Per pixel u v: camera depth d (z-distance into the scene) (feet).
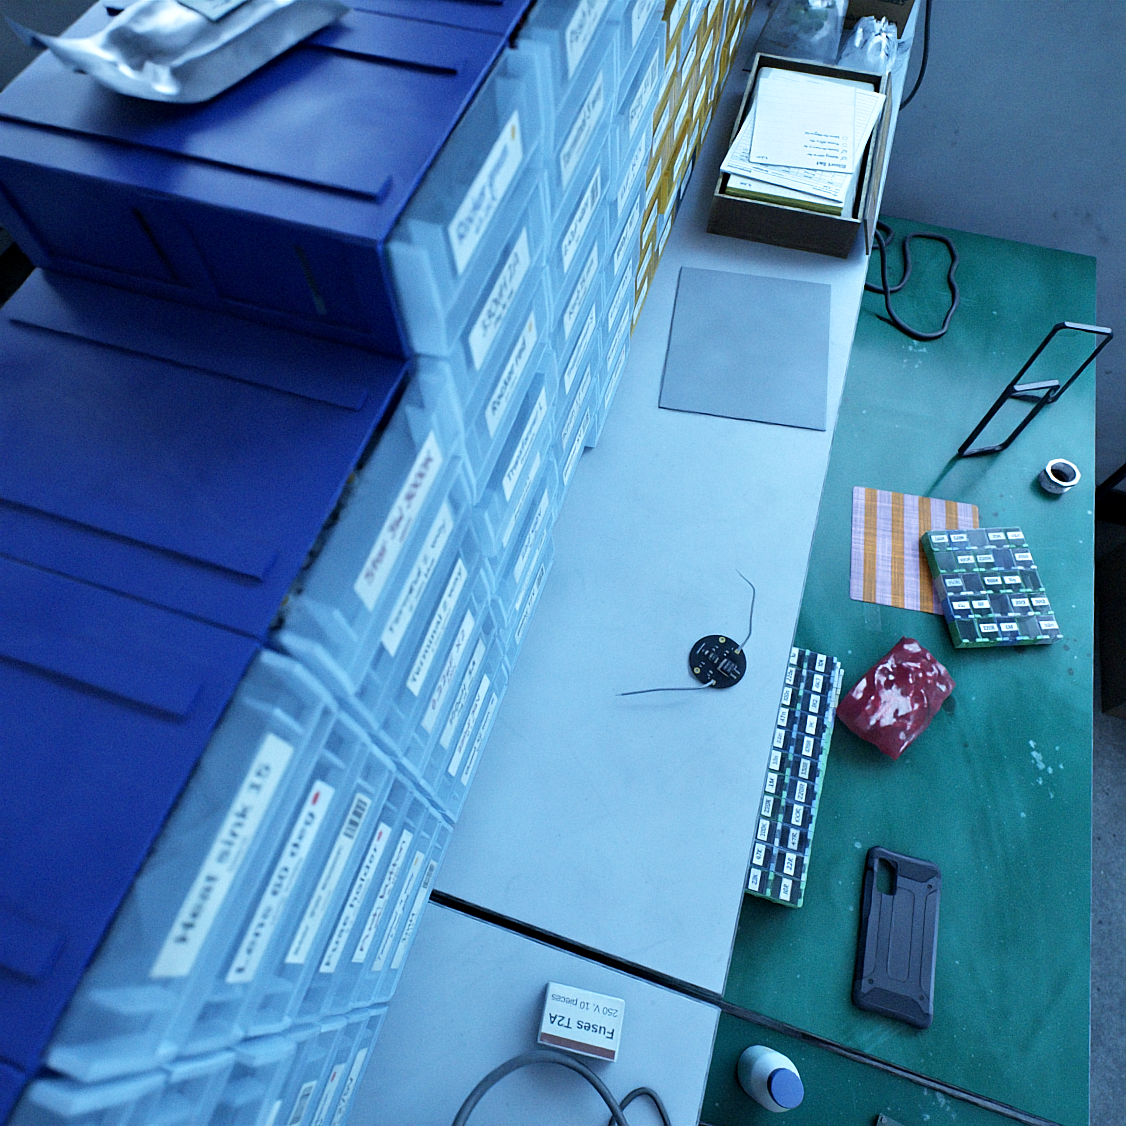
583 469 2.251
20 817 0.676
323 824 0.926
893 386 3.722
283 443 0.858
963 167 4.360
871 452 3.546
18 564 0.792
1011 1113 4.554
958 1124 2.410
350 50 0.905
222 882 0.713
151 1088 0.693
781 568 2.092
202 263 0.878
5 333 0.941
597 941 1.680
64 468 0.847
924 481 3.469
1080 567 3.259
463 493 1.123
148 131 0.839
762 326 2.490
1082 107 3.922
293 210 0.785
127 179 0.811
